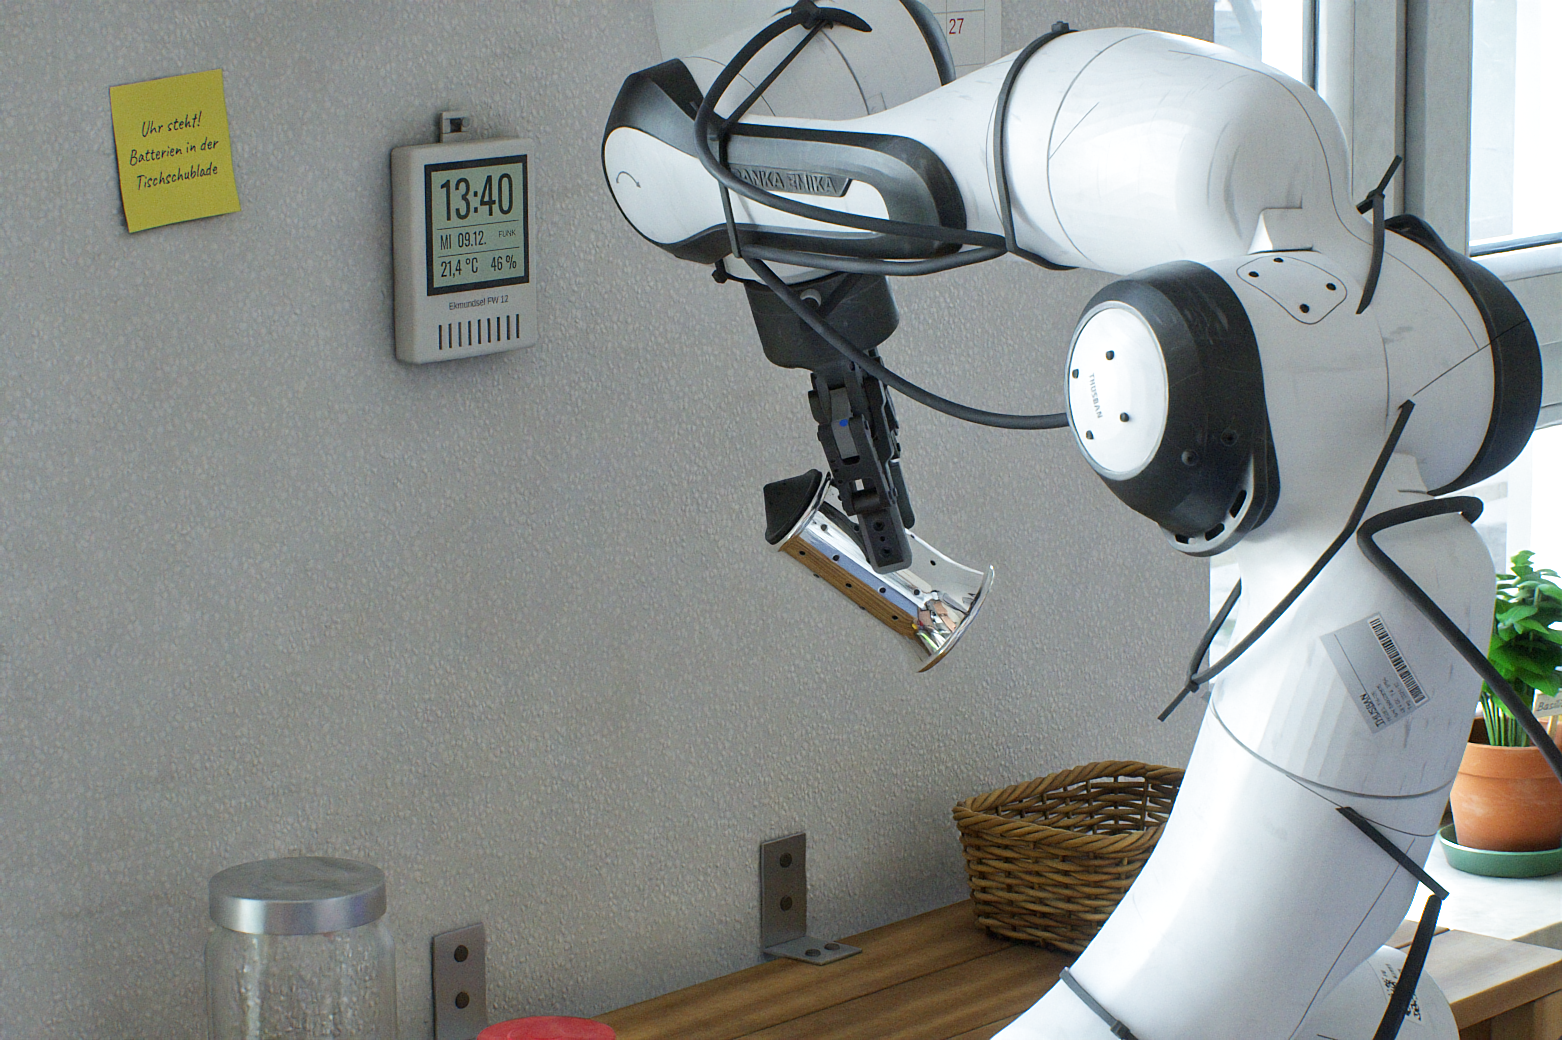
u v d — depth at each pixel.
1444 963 2.589
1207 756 1.787
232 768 2.289
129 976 2.252
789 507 2.251
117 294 2.192
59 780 2.201
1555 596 3.397
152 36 2.190
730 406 2.553
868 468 2.192
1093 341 1.745
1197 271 1.739
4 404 2.146
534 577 2.445
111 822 2.230
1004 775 2.794
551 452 2.444
